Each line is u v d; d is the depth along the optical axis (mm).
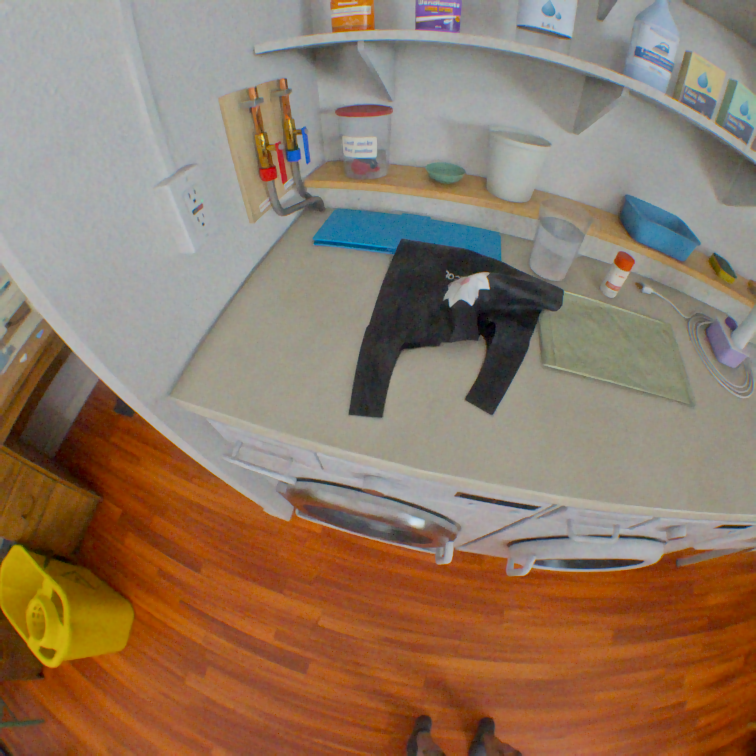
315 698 790
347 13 346
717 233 542
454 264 597
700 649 651
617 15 266
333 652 901
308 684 823
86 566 987
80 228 247
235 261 571
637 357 478
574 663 793
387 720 739
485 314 527
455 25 339
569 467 383
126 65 195
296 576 1067
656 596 877
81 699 584
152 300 396
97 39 139
